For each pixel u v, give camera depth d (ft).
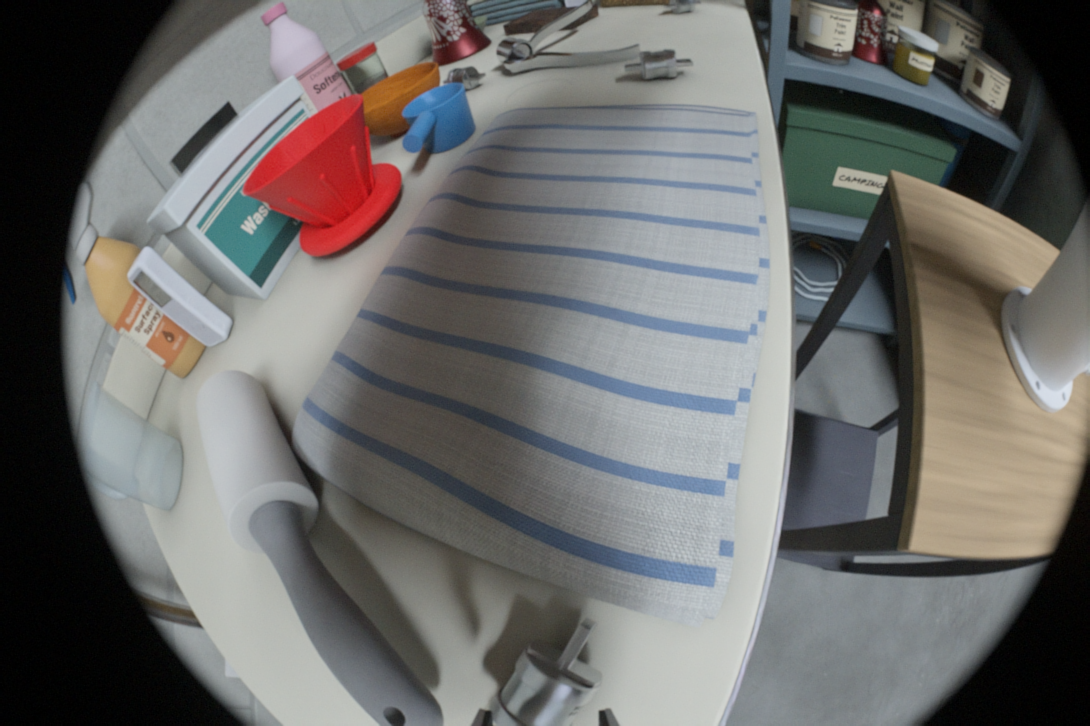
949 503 0.478
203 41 0.654
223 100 0.893
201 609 0.376
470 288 0.657
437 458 0.460
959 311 0.679
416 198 0.901
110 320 0.472
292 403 0.626
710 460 0.422
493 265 0.676
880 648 1.767
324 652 0.269
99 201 0.442
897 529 0.538
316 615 0.300
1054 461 0.369
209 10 0.586
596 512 0.391
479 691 0.326
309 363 0.673
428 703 0.259
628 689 0.310
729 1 1.590
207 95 0.807
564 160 0.817
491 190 0.807
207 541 0.475
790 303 0.551
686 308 0.544
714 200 0.651
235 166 0.666
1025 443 0.449
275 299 0.831
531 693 0.262
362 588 0.418
